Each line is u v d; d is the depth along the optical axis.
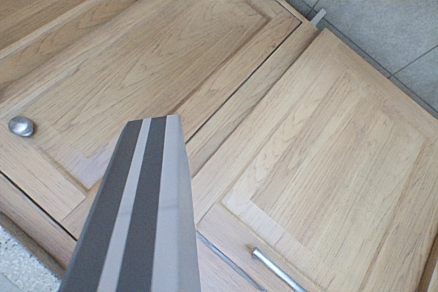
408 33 0.674
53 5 0.432
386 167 0.586
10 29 0.402
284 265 0.464
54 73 0.496
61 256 0.407
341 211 0.525
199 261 0.433
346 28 0.760
